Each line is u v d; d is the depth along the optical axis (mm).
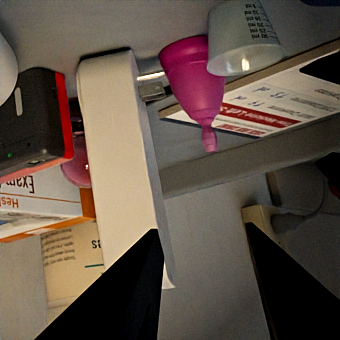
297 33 481
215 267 1178
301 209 1456
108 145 428
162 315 1035
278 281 135
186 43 463
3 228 675
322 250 1493
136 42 463
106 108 438
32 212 614
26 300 852
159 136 683
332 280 1480
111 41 457
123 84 441
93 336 130
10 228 674
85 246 707
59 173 657
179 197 1168
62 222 676
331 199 1558
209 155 776
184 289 1095
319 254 1476
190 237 1153
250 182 1364
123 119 432
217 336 1119
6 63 386
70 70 496
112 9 414
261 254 146
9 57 391
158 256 165
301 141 707
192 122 622
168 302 1055
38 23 420
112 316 135
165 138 692
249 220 1284
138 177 416
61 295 707
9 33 428
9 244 860
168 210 1132
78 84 455
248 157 743
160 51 482
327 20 467
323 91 581
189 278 1114
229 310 1167
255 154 738
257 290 1252
